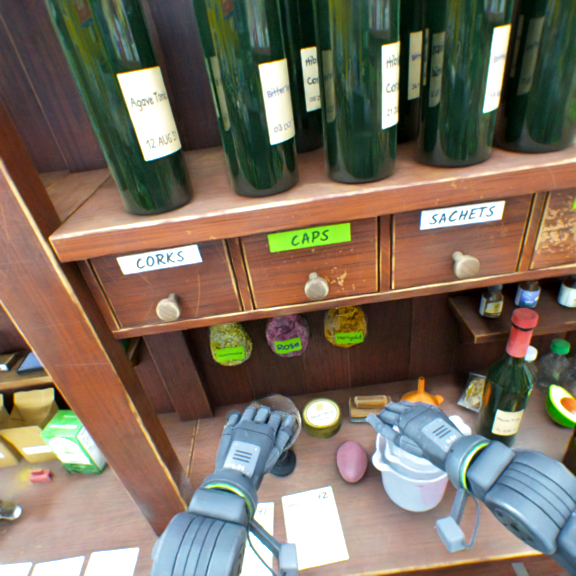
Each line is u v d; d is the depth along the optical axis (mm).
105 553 701
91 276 443
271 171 383
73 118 552
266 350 856
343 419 870
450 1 324
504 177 380
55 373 478
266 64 336
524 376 669
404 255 454
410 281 474
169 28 528
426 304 814
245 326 816
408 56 437
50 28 494
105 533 731
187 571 324
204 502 379
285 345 748
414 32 427
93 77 326
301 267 454
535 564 699
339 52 332
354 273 463
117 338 495
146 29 335
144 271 444
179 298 467
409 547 647
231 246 434
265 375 898
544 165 377
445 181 379
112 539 721
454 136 377
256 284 463
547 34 345
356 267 459
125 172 371
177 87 567
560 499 357
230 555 329
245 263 450
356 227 430
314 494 738
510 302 766
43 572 688
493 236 447
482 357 911
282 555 386
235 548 335
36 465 876
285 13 427
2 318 769
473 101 358
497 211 430
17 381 735
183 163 397
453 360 911
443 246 450
